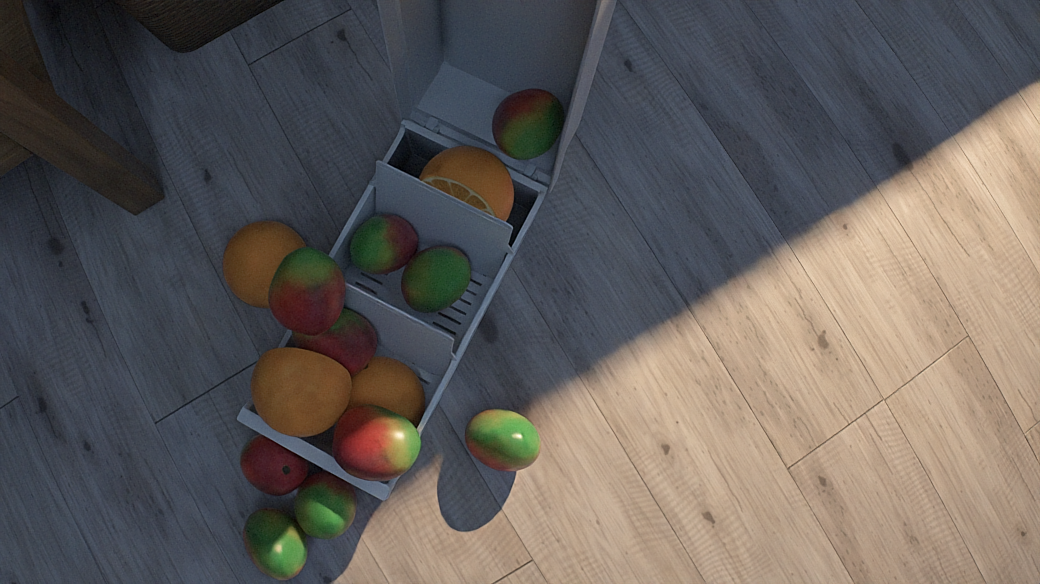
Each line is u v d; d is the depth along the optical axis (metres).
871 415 0.825
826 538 0.800
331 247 0.838
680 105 0.881
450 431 0.808
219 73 0.871
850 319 0.843
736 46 0.898
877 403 0.828
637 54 0.891
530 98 0.721
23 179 0.841
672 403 0.821
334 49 0.880
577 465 0.806
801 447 0.816
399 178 0.739
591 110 0.876
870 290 0.850
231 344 0.816
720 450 0.813
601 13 0.471
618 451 0.810
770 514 0.803
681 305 0.840
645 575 0.788
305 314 0.660
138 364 0.808
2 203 0.835
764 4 0.911
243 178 0.849
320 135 0.861
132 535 0.775
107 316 0.816
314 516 0.711
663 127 0.875
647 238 0.851
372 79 0.874
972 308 0.851
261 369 0.678
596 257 0.846
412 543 0.786
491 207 0.712
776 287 0.847
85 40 0.875
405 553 0.784
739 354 0.832
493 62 0.748
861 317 0.844
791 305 0.844
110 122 0.857
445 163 0.708
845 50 0.904
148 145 0.853
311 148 0.857
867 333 0.841
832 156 0.877
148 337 0.814
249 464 0.711
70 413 0.795
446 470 0.801
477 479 0.800
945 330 0.845
